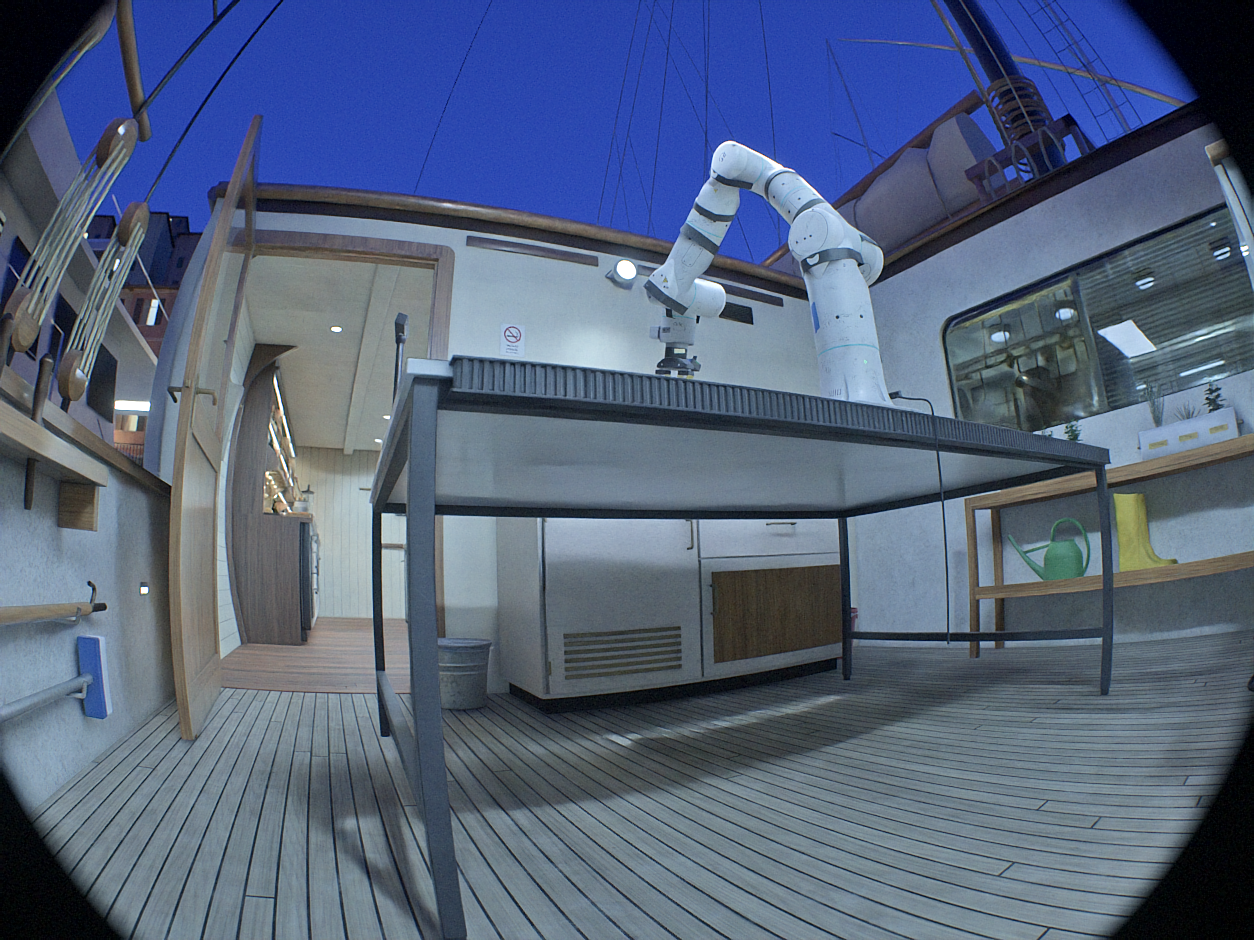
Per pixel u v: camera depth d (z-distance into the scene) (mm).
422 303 3676
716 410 829
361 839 917
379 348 4354
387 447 1090
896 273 3391
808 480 1647
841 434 971
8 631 639
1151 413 1811
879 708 1860
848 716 1817
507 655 2512
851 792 1128
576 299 3107
